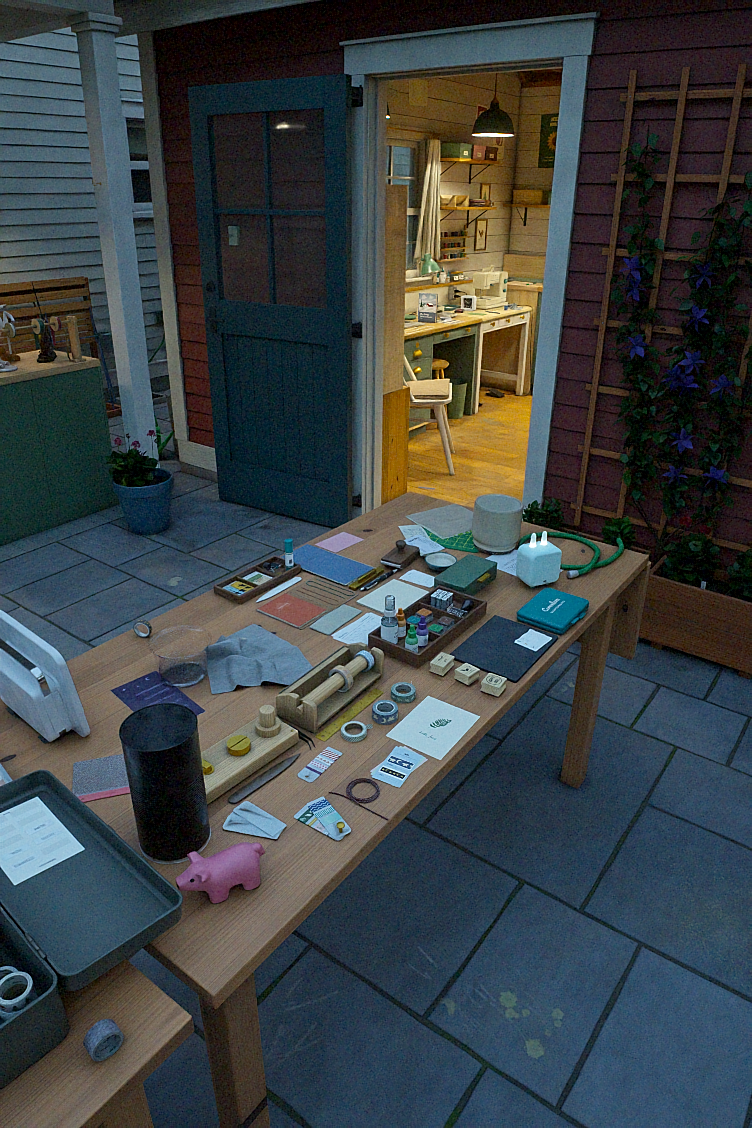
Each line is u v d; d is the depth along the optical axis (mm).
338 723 1319
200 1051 1518
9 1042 748
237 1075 1058
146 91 3802
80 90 5277
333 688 1340
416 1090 1455
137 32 3448
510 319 6056
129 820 1108
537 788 2228
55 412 3734
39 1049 783
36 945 814
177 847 1026
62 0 3044
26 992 789
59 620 3061
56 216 5400
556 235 2829
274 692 1400
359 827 1103
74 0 3083
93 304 5831
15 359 3800
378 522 2124
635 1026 1574
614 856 2001
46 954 808
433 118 5562
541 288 6212
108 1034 783
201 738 1279
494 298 6130
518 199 6557
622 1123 1399
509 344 6579
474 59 2775
